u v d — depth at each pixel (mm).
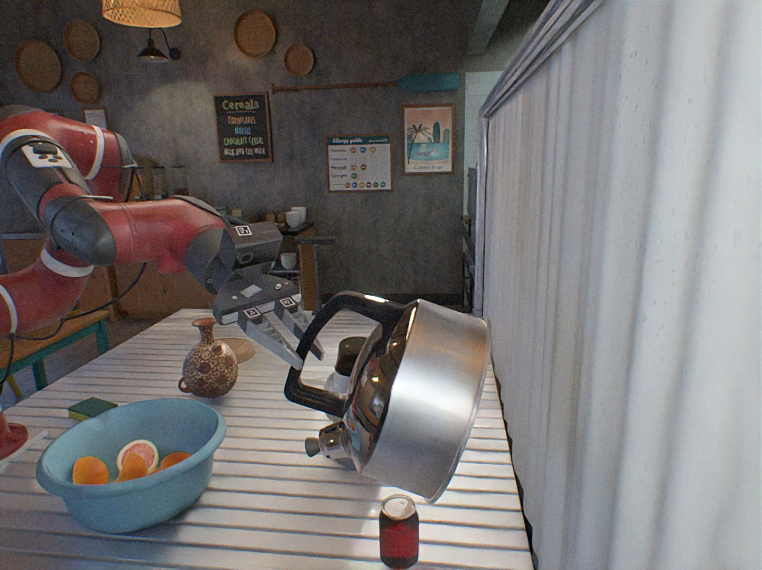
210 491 977
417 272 5022
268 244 613
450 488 971
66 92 4927
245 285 641
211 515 911
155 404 1068
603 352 457
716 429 273
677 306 322
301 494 964
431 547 824
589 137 523
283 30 4583
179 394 1389
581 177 553
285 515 906
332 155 4811
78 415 1243
